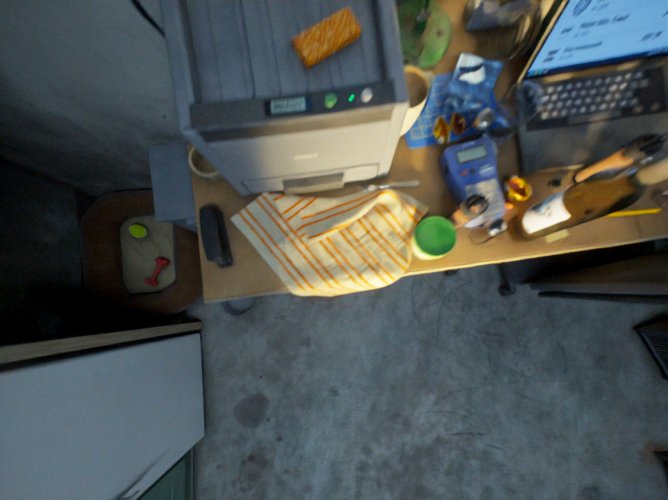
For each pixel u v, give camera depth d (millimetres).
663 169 358
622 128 633
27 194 1146
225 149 456
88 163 1149
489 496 1239
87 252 1227
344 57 456
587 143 630
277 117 412
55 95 847
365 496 1240
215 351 1318
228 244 618
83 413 743
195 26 462
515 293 1344
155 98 872
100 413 785
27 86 818
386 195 616
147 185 1346
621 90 642
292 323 1332
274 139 446
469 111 657
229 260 611
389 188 639
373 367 1304
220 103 415
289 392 1293
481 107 655
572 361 1305
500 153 647
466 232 625
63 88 826
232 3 465
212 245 564
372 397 1288
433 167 644
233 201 637
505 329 1324
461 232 625
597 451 1261
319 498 1240
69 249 1252
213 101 416
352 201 623
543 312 1333
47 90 831
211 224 576
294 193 590
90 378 768
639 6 553
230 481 1251
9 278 1046
